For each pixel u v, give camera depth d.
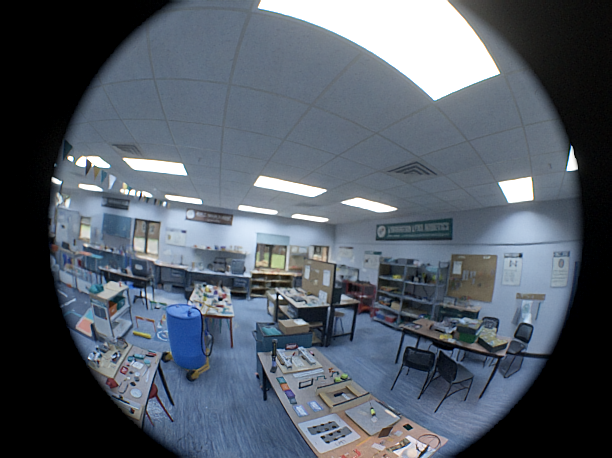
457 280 3.349
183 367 1.661
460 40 0.402
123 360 0.716
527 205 2.024
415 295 4.158
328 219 6.923
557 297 1.093
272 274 6.874
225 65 0.801
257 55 0.760
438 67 0.655
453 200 2.970
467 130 1.115
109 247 3.914
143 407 0.415
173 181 3.231
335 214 5.808
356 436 0.660
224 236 6.201
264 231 6.846
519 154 1.048
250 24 0.526
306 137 1.734
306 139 1.772
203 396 1.364
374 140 1.647
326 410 0.948
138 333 1.942
